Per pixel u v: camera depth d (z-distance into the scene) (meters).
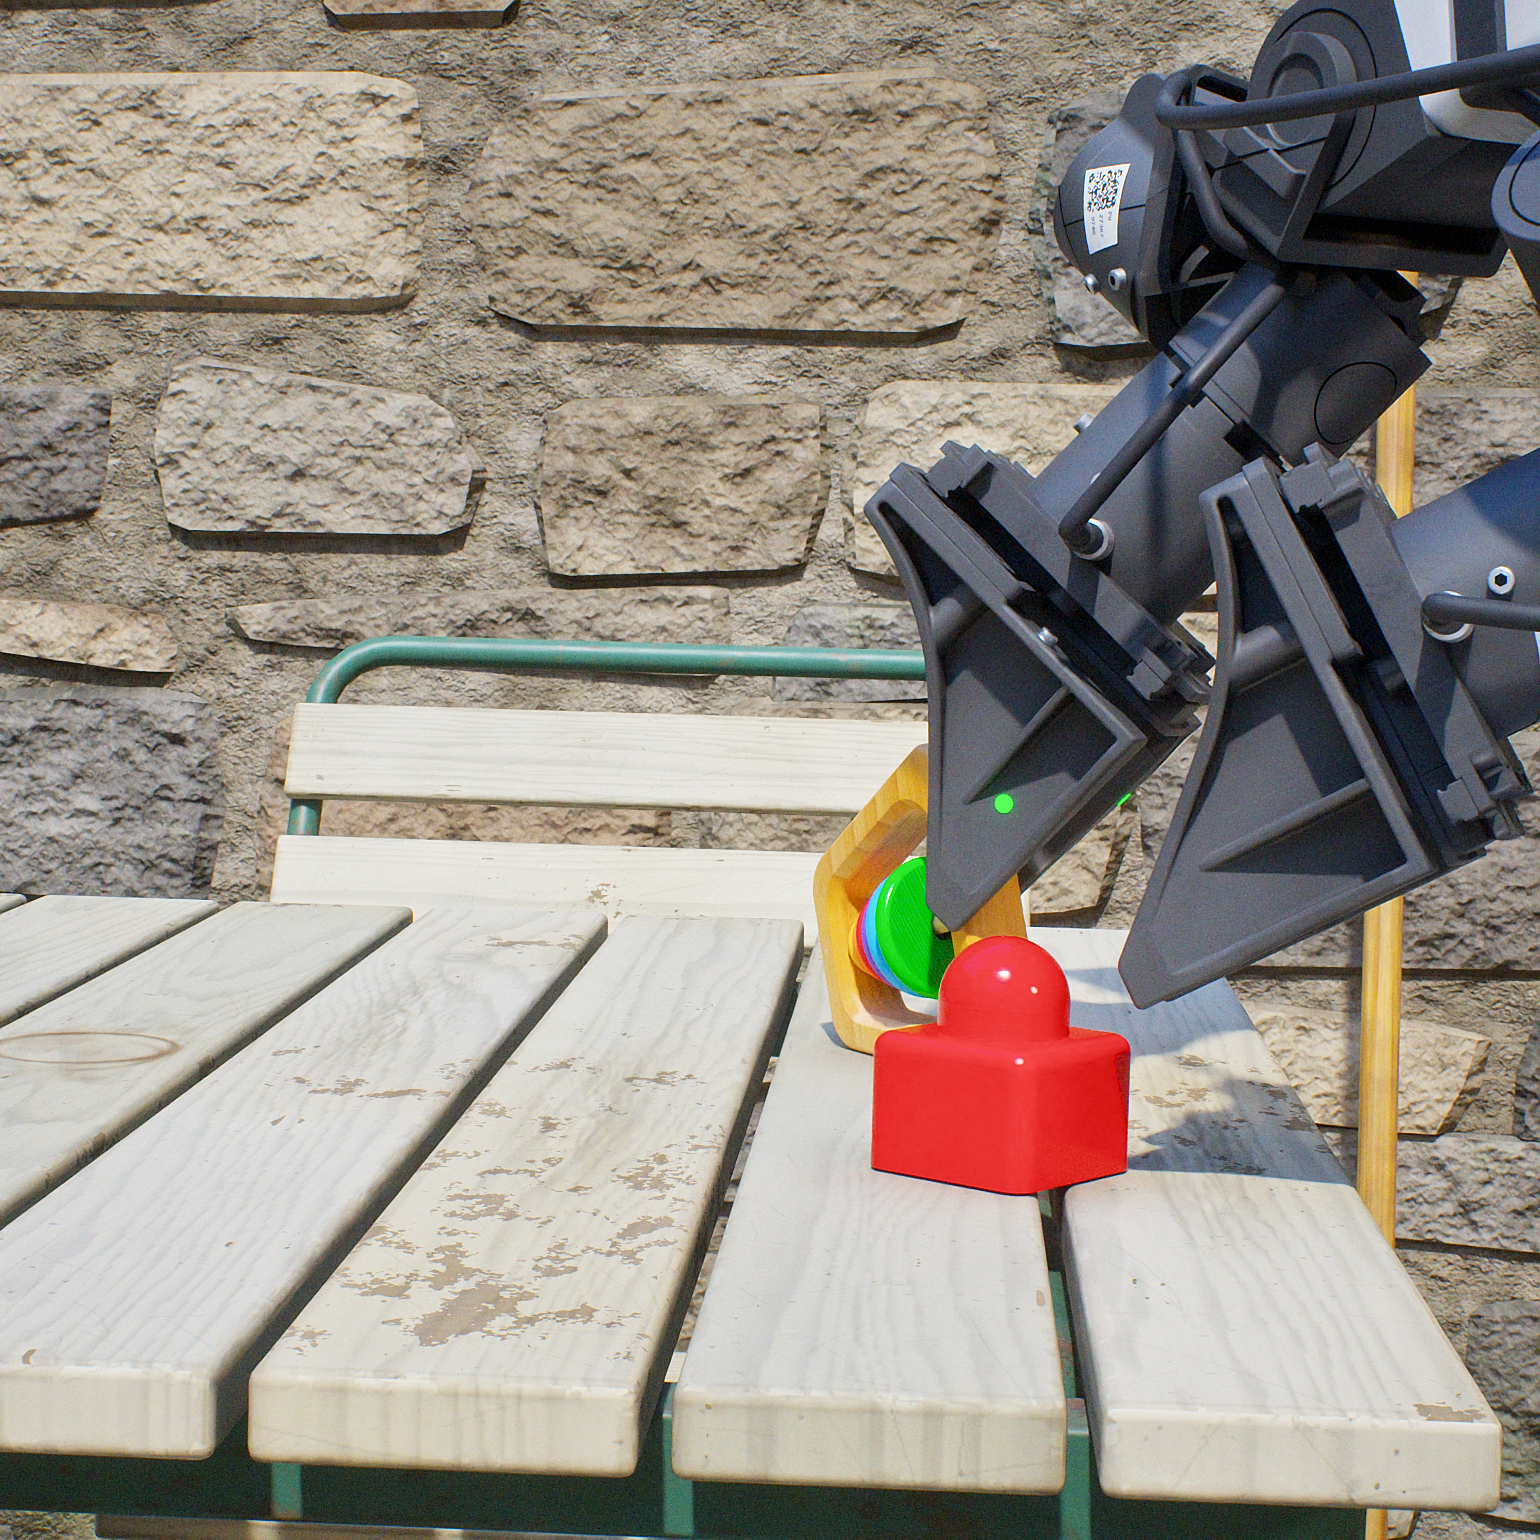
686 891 1.743
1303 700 0.749
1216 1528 0.633
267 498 2.204
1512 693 0.740
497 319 2.186
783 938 1.222
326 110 2.181
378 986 1.072
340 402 2.196
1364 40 0.839
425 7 2.169
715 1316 0.640
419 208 2.183
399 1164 0.795
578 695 2.199
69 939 1.167
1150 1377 0.603
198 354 2.213
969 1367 0.607
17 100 2.206
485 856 1.758
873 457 2.151
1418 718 0.747
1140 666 0.887
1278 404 0.887
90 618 2.227
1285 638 0.739
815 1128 0.841
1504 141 0.832
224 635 2.226
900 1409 0.586
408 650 1.824
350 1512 0.642
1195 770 0.751
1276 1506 0.632
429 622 2.197
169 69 2.201
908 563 0.894
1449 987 2.141
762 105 2.146
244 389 2.204
